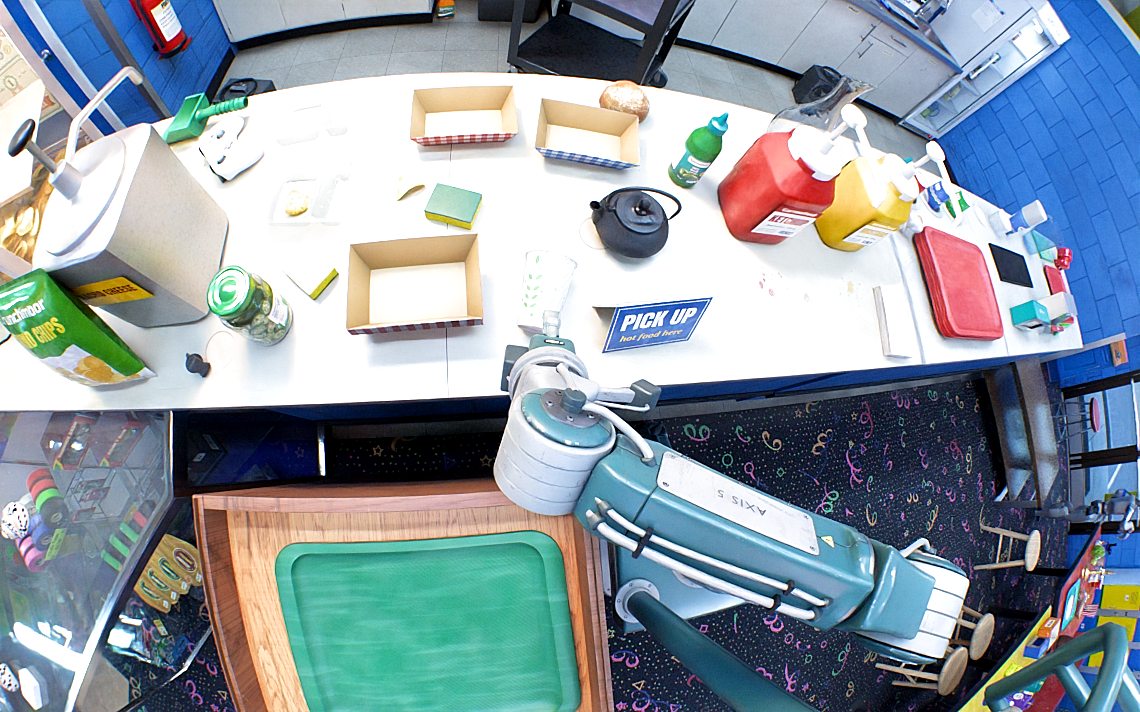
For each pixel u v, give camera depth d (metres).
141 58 0.868
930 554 0.282
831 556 0.235
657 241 0.653
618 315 0.574
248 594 0.450
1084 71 1.092
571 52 1.815
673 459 0.281
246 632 0.433
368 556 0.495
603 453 0.262
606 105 0.727
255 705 0.382
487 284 0.635
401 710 0.456
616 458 0.261
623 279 0.685
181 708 0.945
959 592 0.232
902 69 2.128
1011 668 1.053
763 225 0.686
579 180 0.709
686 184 0.742
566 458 0.250
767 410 1.831
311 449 1.253
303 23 1.612
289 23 1.573
